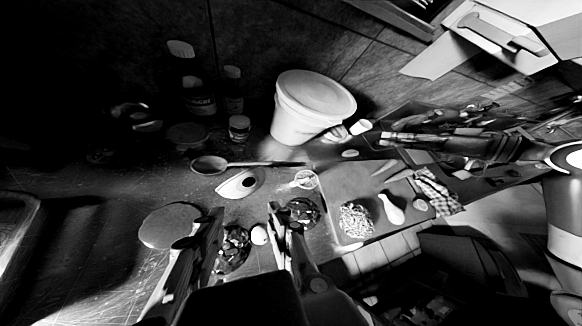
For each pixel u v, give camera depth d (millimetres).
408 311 960
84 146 303
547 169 1321
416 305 995
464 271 1098
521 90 736
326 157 510
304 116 304
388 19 280
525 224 1118
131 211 274
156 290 63
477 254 1071
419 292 1048
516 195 1146
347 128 644
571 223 203
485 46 274
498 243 1241
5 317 180
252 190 286
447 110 798
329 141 560
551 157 207
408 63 413
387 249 1304
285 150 468
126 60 300
